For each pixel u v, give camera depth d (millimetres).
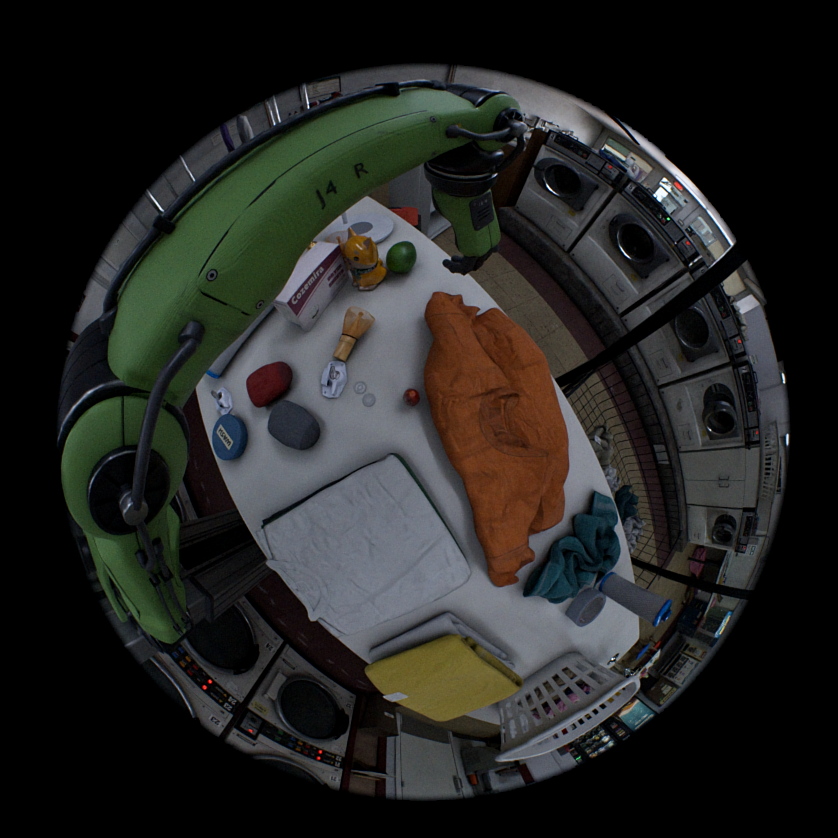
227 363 382
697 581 273
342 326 419
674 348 859
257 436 386
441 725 959
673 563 1315
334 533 337
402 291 435
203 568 300
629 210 479
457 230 170
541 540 402
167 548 75
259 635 834
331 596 323
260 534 324
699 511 924
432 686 238
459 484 403
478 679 247
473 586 384
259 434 386
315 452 392
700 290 130
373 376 412
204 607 226
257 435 386
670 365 960
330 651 1066
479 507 365
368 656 348
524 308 1410
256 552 514
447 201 131
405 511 345
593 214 753
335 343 414
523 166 818
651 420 1295
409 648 318
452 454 367
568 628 380
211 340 55
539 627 378
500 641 370
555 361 1382
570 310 1451
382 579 331
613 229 710
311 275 316
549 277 1477
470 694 237
